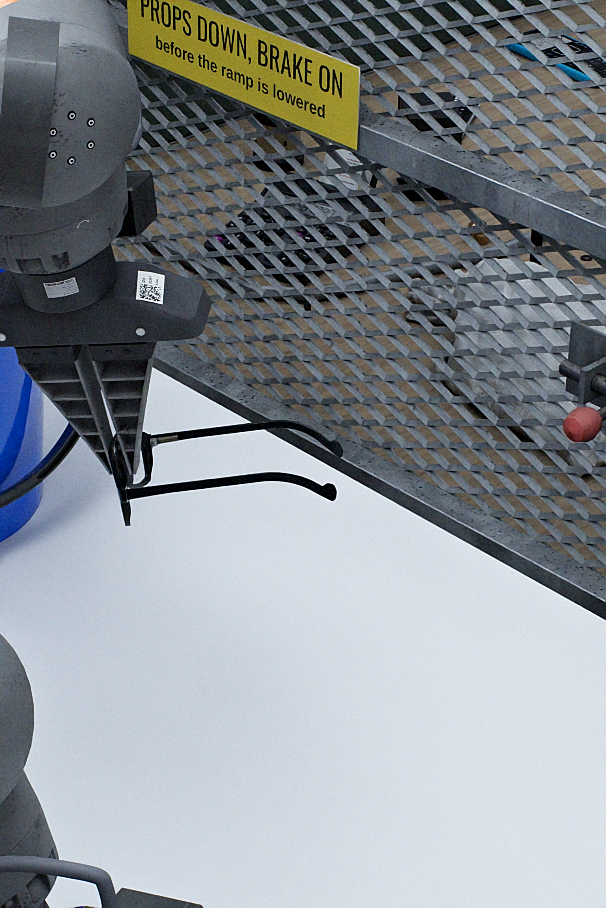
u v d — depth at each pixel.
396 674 1.697
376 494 1.907
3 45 1.246
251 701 1.668
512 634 1.742
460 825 1.554
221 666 1.703
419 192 2.128
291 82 2.151
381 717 1.653
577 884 1.506
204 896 1.492
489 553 2.185
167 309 1.410
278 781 1.591
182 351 2.479
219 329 2.428
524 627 1.749
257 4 2.200
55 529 1.856
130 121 1.287
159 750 1.619
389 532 1.859
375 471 2.276
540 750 1.624
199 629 1.742
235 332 2.404
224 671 1.698
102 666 1.701
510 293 2.469
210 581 1.797
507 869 1.518
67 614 1.757
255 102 2.199
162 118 2.370
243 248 2.349
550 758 1.616
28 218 1.334
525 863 1.523
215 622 1.750
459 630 1.745
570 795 1.582
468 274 2.544
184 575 1.803
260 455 1.957
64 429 1.990
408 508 2.249
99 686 1.680
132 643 1.726
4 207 1.310
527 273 2.063
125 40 2.314
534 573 2.148
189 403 2.030
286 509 1.886
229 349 2.558
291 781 1.592
